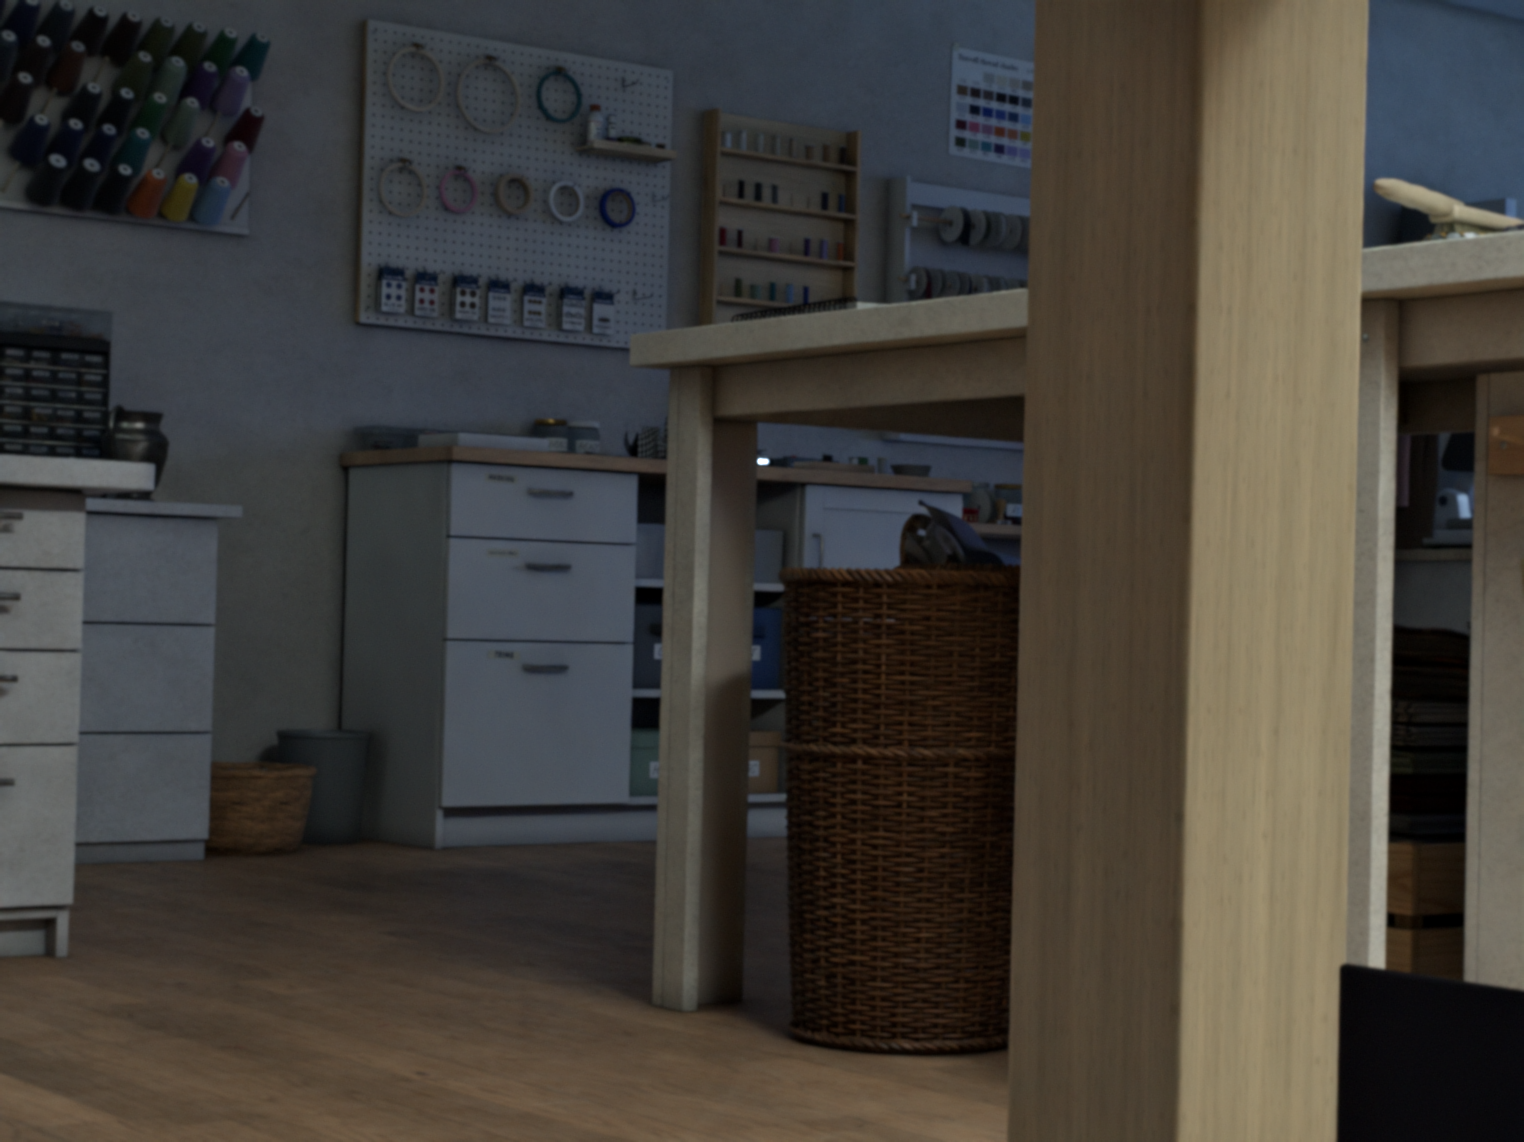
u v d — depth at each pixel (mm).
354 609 6640
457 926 4779
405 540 6457
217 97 6445
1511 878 2881
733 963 3925
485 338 6943
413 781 6391
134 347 6394
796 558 6908
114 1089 3101
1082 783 811
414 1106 3039
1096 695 808
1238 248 793
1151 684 790
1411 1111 480
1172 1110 779
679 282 7291
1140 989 790
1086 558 813
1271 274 801
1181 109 788
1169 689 784
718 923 3909
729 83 7386
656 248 7214
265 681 6588
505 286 6925
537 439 6466
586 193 7087
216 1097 3065
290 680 6627
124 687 5782
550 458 6430
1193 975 782
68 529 4224
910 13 7752
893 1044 3478
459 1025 3640
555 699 6468
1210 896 786
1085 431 815
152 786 5819
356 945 4474
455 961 4302
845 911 3501
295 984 3995
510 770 6397
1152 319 794
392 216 6757
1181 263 786
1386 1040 484
